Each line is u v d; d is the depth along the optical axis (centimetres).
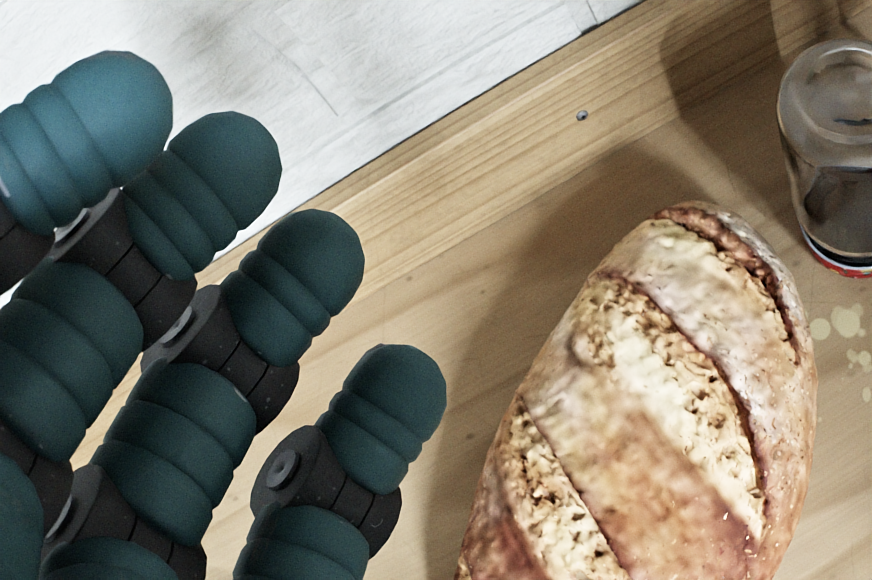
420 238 55.8
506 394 51.6
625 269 43.6
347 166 51.7
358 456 10.9
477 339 54.0
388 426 11.0
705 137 52.9
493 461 43.4
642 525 36.8
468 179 52.9
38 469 7.6
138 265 8.9
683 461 37.5
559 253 54.0
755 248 42.0
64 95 6.9
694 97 53.3
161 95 7.3
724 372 38.4
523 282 54.3
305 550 10.1
